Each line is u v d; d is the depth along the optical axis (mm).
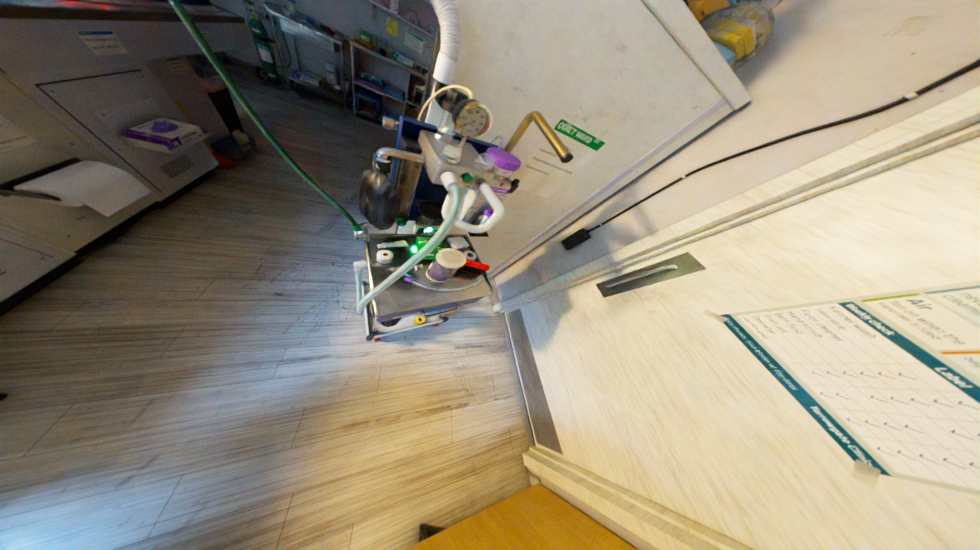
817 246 479
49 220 744
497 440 1041
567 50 424
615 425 775
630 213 804
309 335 1019
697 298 642
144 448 657
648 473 666
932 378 358
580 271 944
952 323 353
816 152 462
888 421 381
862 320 419
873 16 432
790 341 486
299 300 1102
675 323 677
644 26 403
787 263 510
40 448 595
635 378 747
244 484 684
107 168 782
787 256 512
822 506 419
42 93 680
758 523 478
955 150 376
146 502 603
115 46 806
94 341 754
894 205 413
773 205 522
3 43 595
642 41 423
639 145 657
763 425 497
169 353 805
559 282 1043
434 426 979
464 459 943
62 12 676
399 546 724
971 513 320
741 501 503
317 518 696
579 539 644
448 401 1068
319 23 2225
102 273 877
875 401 394
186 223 1131
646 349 734
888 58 410
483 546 657
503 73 448
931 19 381
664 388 671
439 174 374
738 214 558
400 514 770
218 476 675
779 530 454
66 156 751
